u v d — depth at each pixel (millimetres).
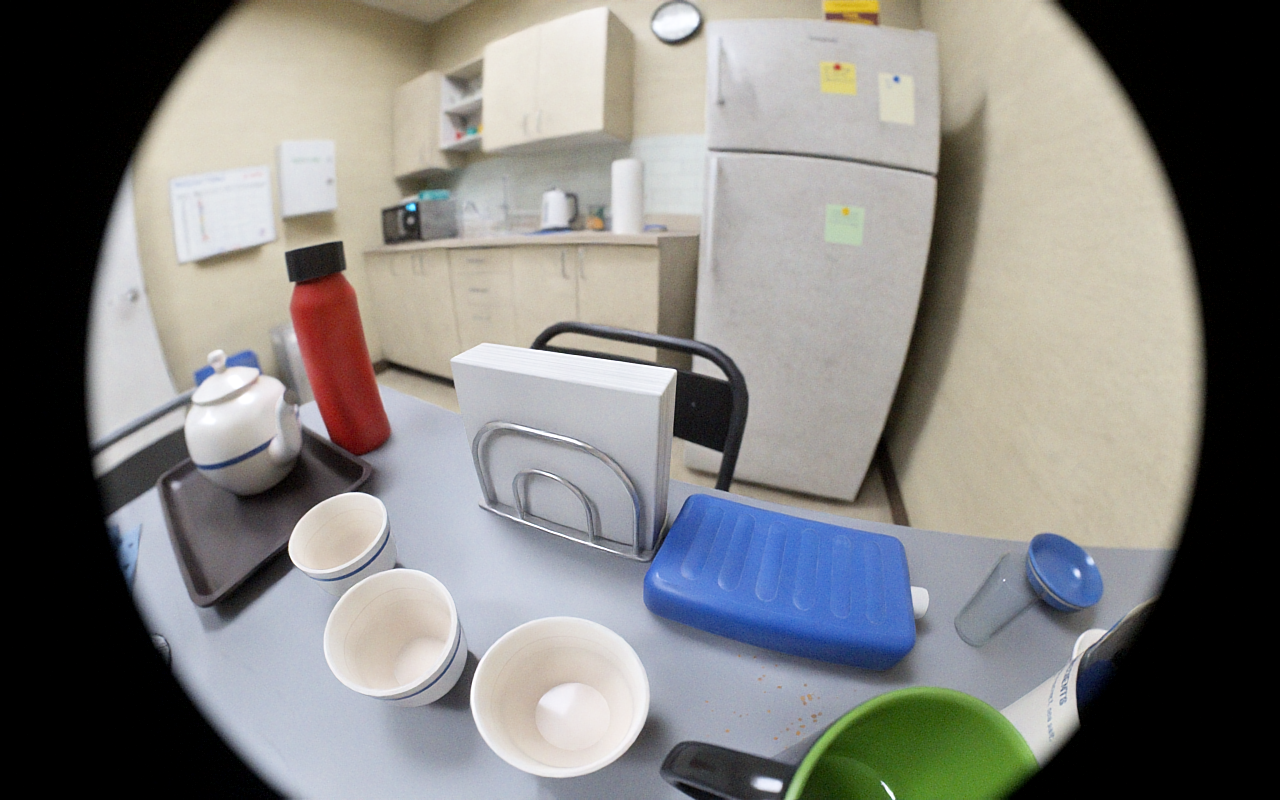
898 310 905
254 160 1066
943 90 854
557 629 139
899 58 616
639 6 1304
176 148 626
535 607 190
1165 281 171
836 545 195
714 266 1075
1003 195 611
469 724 117
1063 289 417
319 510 176
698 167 1593
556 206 1666
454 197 2196
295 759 64
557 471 228
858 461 1125
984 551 201
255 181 1114
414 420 380
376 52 1441
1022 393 544
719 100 820
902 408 1312
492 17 1548
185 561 120
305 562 148
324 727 88
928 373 1099
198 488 201
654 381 197
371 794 67
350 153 1613
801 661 155
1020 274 569
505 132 1543
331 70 1239
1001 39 423
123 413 590
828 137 799
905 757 75
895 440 1323
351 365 282
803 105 786
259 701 81
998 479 577
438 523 244
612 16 1175
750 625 157
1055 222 422
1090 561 132
